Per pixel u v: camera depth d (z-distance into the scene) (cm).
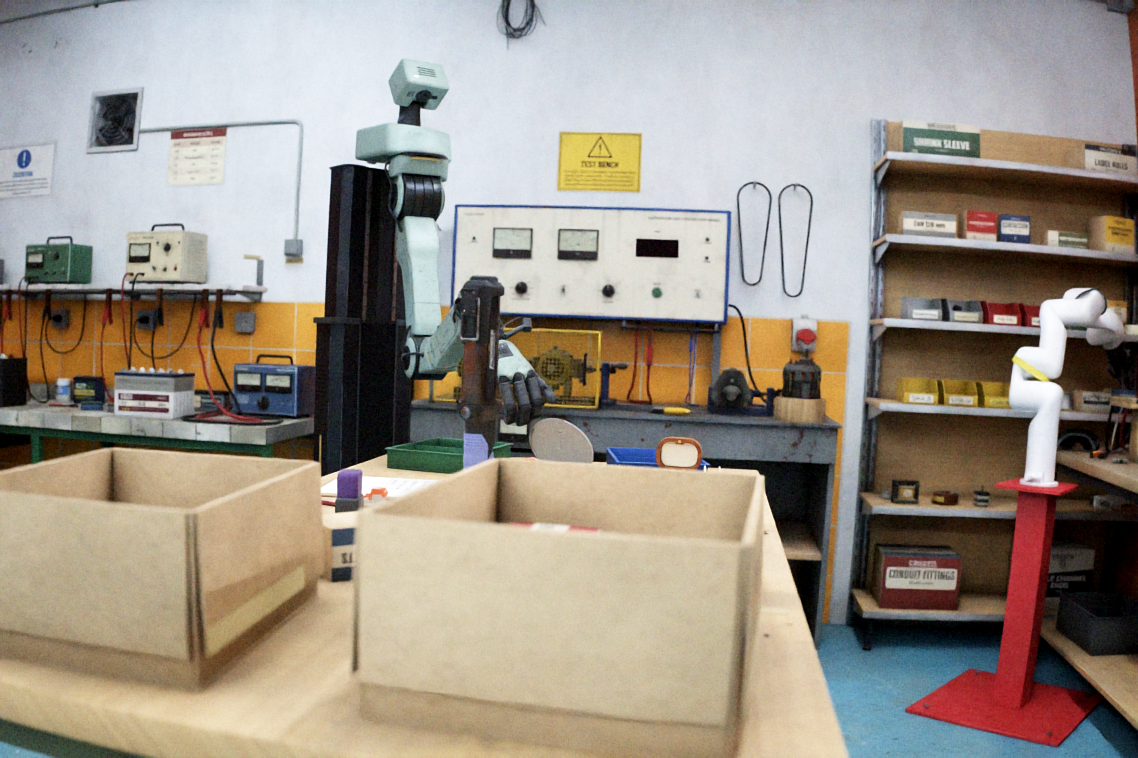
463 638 66.1
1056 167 333.2
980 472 379.3
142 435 364.5
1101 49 361.9
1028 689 289.1
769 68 383.9
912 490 356.2
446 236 406.7
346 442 251.7
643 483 97.6
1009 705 287.4
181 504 100.6
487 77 400.4
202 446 363.8
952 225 349.6
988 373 376.7
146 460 100.7
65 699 66.1
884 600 356.6
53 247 407.1
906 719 285.7
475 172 403.4
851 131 380.7
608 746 65.1
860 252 383.3
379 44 406.1
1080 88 364.8
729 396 337.4
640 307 377.1
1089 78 363.8
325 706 70.6
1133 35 354.4
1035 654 289.5
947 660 342.6
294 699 71.4
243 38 414.9
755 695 76.8
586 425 333.7
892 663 341.0
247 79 415.6
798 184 380.4
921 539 384.3
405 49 404.6
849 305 385.1
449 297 407.9
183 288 394.9
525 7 396.4
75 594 70.2
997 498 373.7
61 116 430.9
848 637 374.0
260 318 419.7
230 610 75.2
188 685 70.7
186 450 428.6
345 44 408.3
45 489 87.4
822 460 323.1
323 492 161.8
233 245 420.6
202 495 100.4
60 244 406.5
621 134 393.6
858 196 382.0
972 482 380.0
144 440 367.5
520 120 399.5
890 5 374.8
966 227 348.8
